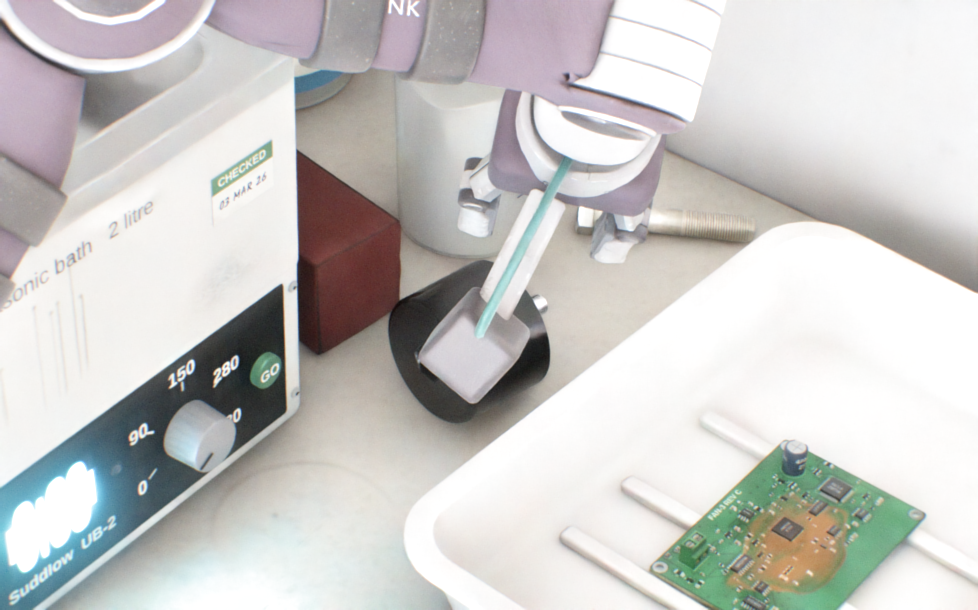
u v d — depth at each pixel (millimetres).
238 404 972
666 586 950
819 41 1099
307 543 972
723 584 950
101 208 844
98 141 850
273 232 941
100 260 857
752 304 1058
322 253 1035
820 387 1054
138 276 880
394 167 1171
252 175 911
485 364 731
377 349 1066
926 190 1104
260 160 912
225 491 993
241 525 979
